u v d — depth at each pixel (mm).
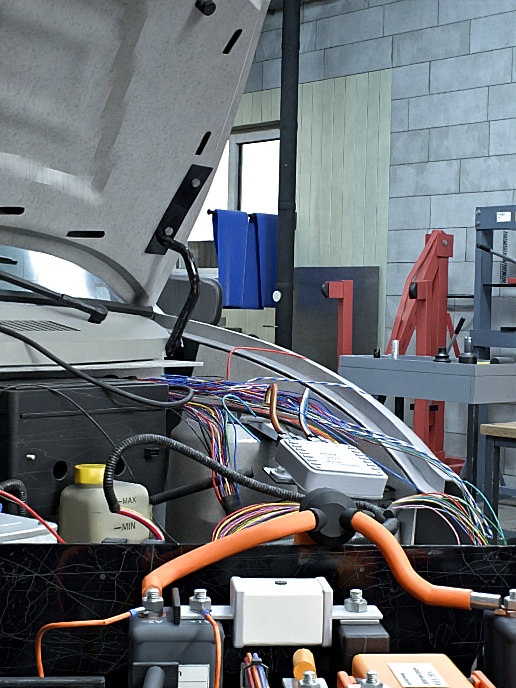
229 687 898
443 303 6929
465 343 4681
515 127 6804
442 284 6917
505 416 6856
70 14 1733
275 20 8290
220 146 2108
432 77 7255
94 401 1724
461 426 7090
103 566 851
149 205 2078
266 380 2047
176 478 1834
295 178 7605
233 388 1902
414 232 7358
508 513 6283
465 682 684
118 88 1875
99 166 1974
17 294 1990
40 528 1168
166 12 1788
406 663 716
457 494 1755
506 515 6213
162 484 1835
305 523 835
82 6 1737
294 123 7572
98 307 2022
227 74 1949
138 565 854
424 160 7299
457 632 878
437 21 7225
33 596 847
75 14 1740
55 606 849
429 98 7271
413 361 4726
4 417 1633
